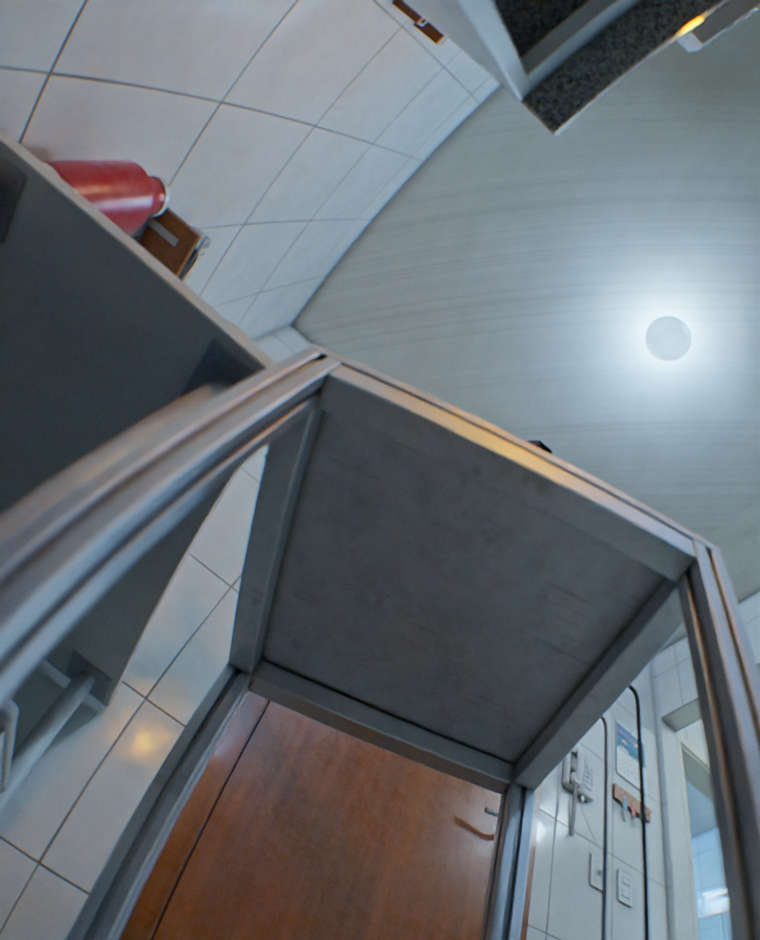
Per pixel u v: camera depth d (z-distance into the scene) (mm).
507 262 1950
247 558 608
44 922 677
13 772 683
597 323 2086
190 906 894
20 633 193
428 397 526
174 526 662
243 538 1435
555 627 688
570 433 2401
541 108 445
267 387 413
